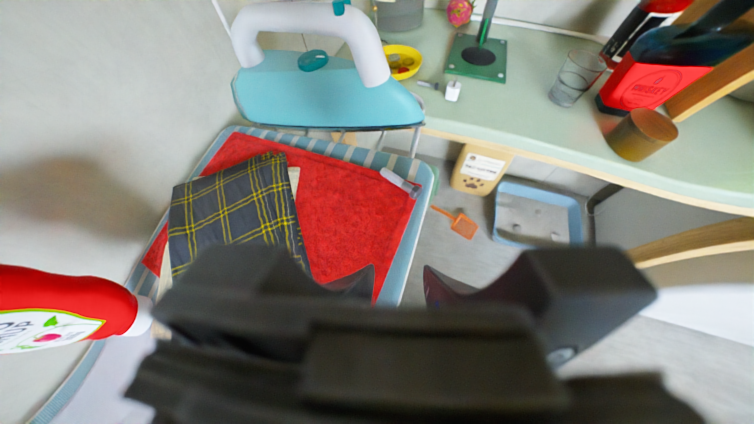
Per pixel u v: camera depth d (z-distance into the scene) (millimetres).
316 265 211
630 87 353
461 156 1011
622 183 452
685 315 695
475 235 1114
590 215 1073
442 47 547
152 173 254
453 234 1126
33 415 176
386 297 198
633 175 367
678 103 390
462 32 576
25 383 180
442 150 1258
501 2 577
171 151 271
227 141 294
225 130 310
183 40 237
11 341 118
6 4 137
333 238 221
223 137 304
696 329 785
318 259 213
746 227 435
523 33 561
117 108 196
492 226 1124
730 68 332
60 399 177
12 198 150
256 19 209
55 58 152
